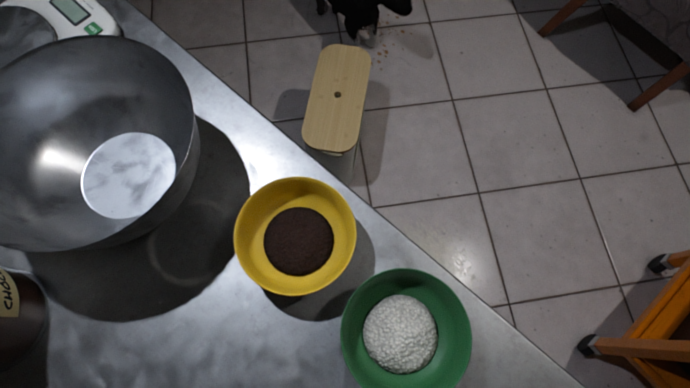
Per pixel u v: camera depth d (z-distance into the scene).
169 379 0.373
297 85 1.496
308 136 1.073
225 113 0.473
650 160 1.409
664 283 1.258
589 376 1.161
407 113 1.461
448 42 1.576
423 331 0.375
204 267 0.410
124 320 0.391
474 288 1.246
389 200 1.343
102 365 0.376
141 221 0.334
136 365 0.377
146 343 0.384
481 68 1.535
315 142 1.067
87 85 0.427
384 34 1.585
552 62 1.550
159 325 0.390
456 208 1.337
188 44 1.555
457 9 1.635
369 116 1.454
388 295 0.393
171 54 0.502
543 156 1.408
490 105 1.478
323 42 1.567
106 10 0.525
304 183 0.404
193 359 0.380
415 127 1.441
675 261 1.167
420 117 1.456
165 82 0.415
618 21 1.628
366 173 1.376
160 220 0.370
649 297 1.242
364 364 0.367
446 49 1.564
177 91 0.410
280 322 0.393
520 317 1.217
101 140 0.453
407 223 1.316
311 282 0.391
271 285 0.373
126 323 0.390
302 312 0.396
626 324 1.213
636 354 0.961
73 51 0.392
